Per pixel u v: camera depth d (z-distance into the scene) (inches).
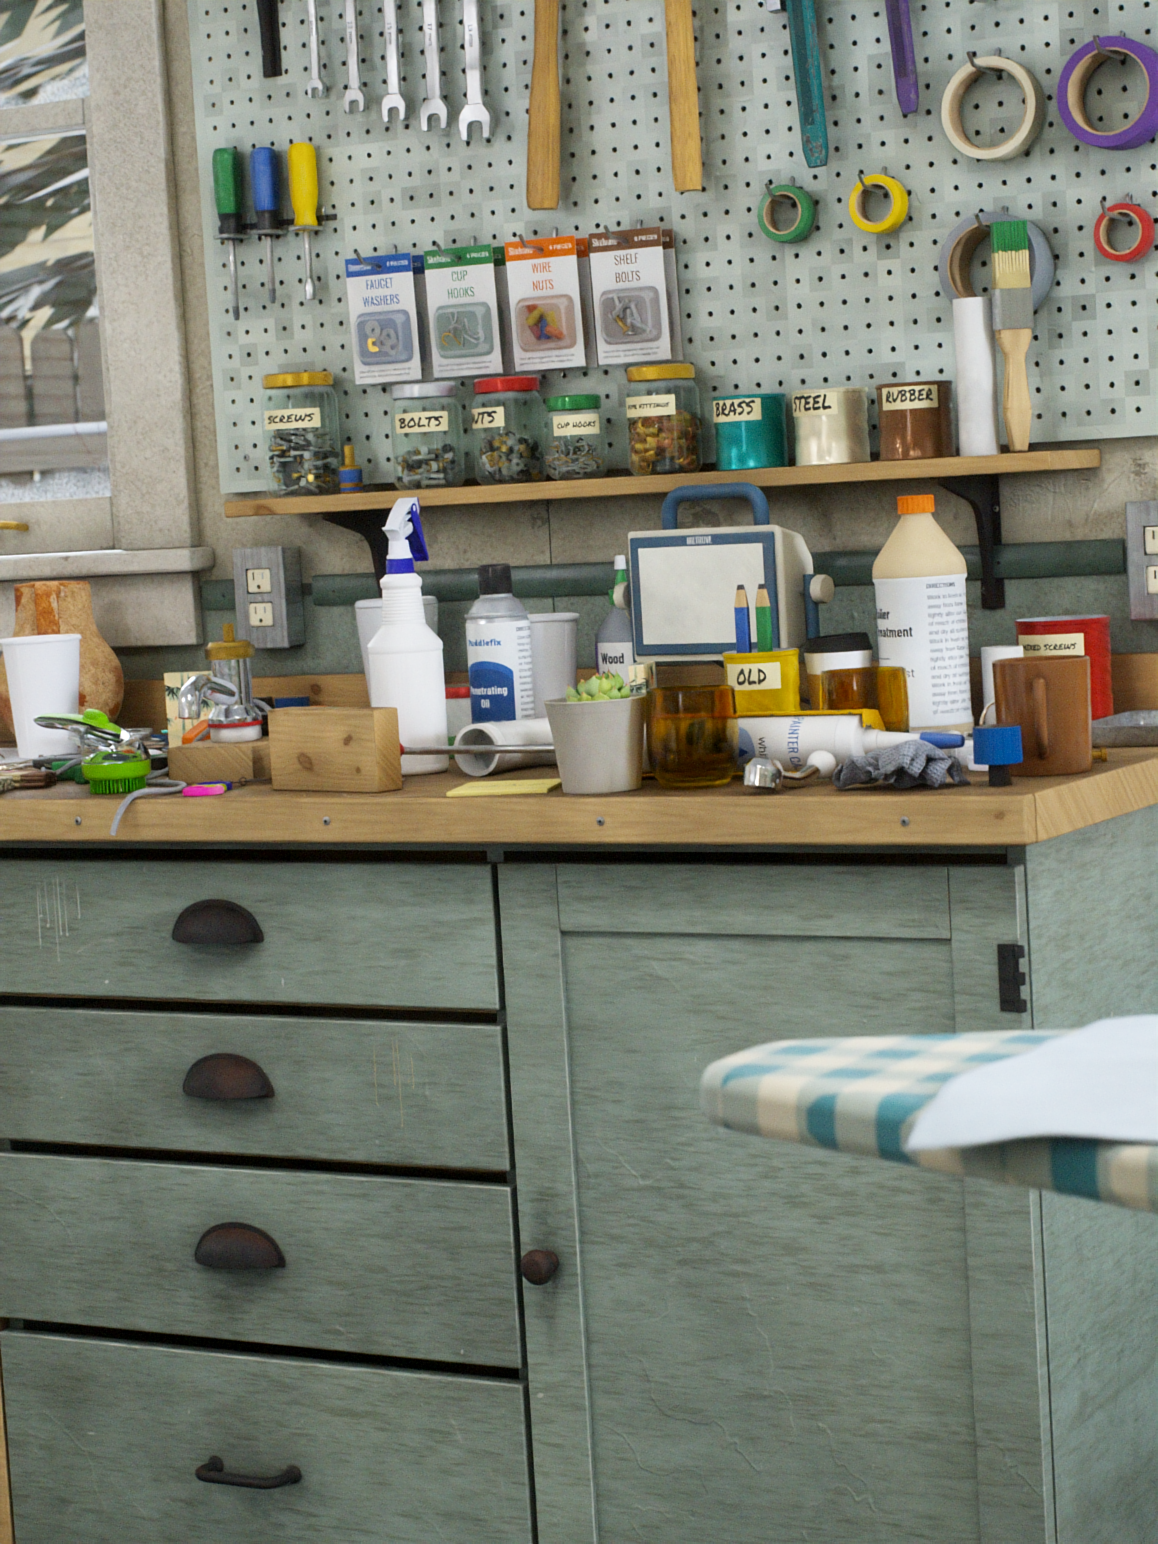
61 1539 124.24
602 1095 110.23
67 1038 121.44
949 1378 104.80
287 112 139.18
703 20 128.84
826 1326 106.86
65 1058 121.59
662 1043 108.83
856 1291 106.16
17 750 144.35
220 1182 118.54
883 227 124.68
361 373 137.34
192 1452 120.55
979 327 120.46
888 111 125.30
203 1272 119.38
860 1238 105.88
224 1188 118.48
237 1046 117.49
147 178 143.40
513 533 136.83
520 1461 113.23
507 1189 112.30
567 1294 111.52
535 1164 111.60
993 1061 59.36
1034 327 123.25
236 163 139.90
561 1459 112.37
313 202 138.04
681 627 124.94
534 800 107.77
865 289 126.58
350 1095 115.20
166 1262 120.21
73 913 120.65
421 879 112.70
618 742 107.42
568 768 107.94
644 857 120.65
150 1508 121.86
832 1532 107.57
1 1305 124.49
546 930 110.37
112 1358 122.00
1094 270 121.82
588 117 131.89
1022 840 99.15
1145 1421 111.14
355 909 114.24
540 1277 110.63
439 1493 115.12
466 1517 114.64
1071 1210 105.21
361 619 135.80
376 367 136.92
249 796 114.64
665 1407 110.30
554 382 134.01
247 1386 118.92
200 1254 118.33
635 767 108.08
